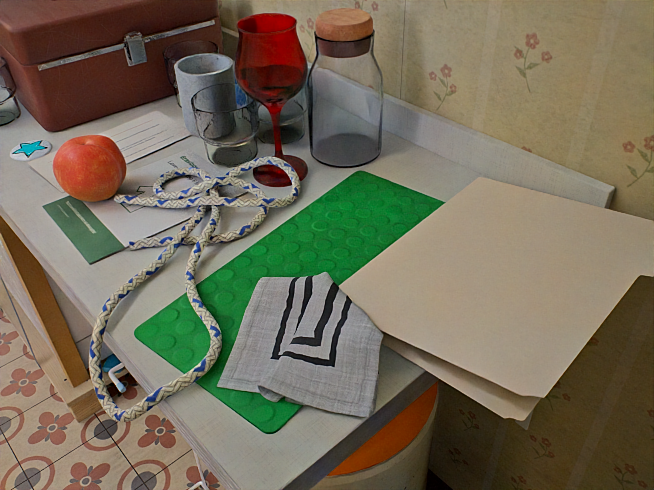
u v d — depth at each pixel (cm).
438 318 53.7
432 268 60.3
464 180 76.1
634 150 61.9
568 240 61.3
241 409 49.5
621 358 75.1
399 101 83.2
